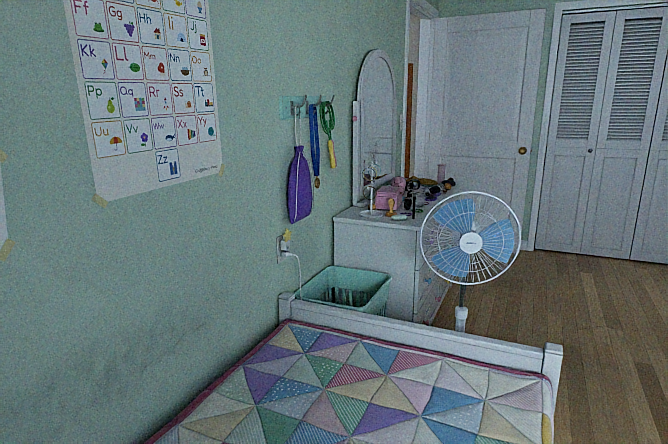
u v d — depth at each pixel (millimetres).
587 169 3731
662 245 3643
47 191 913
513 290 3229
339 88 2170
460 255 1590
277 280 1814
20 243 875
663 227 3609
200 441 1155
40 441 956
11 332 877
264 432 1183
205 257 1388
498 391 1337
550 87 3650
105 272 1061
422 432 1177
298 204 1766
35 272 908
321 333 1673
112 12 1005
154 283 1206
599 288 3246
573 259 3828
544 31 3582
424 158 4163
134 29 1063
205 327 1424
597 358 2382
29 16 847
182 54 1211
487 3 3701
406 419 1225
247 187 1554
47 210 917
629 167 3603
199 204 1337
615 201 3705
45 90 888
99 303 1054
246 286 1613
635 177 3602
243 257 1576
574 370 2280
